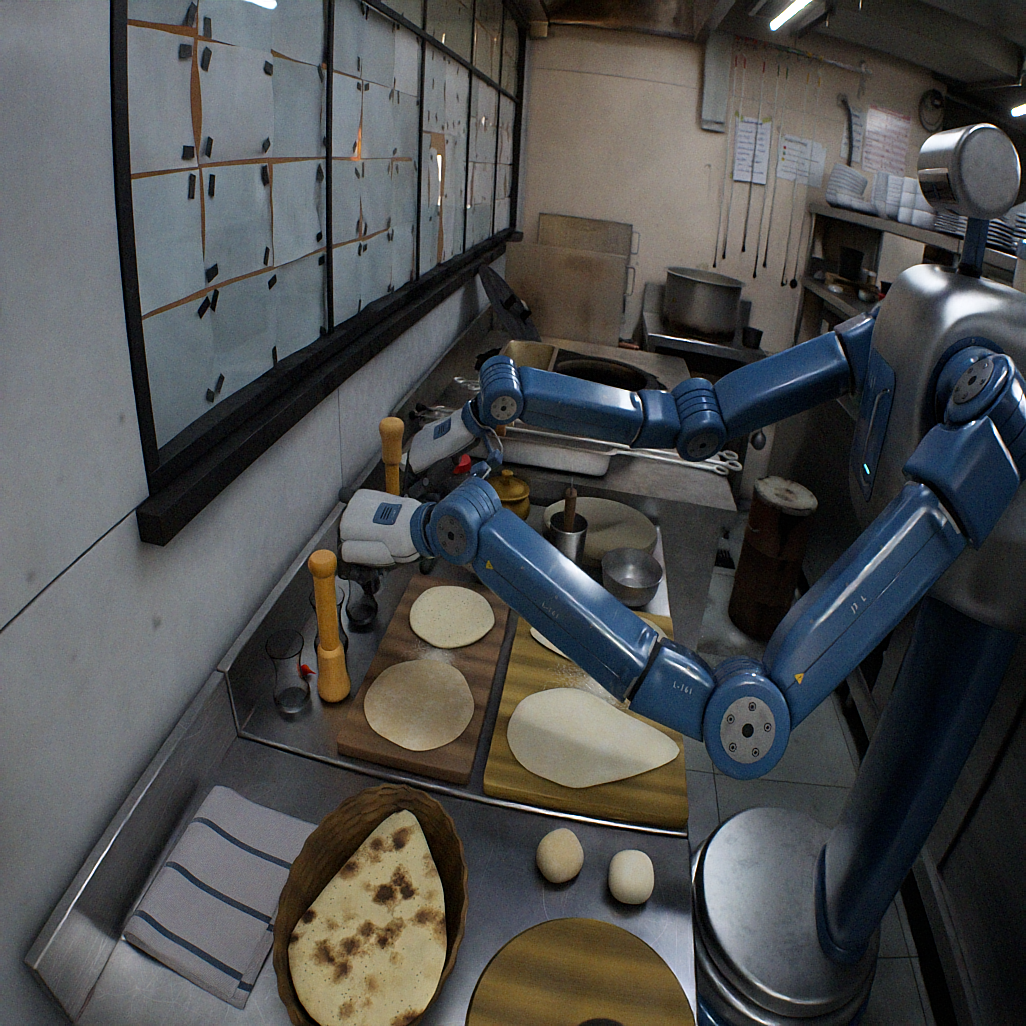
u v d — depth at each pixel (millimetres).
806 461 2958
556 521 1230
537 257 2586
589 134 3137
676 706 722
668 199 3197
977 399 606
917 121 2736
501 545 774
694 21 2771
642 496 1489
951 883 1367
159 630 696
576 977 581
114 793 613
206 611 803
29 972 453
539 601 770
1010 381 575
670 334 3020
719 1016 1221
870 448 901
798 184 3022
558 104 3101
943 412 736
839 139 2882
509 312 2258
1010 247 1363
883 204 2212
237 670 850
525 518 1407
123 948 568
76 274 492
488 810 805
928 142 788
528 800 815
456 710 917
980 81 2140
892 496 819
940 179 723
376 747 849
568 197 3288
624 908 697
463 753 856
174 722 737
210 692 781
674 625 1621
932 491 626
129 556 628
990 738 1301
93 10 429
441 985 549
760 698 681
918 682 1018
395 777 837
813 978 1141
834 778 1987
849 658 658
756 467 3682
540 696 952
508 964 589
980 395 603
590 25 2859
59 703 522
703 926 1285
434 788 829
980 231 741
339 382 1108
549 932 622
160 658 700
